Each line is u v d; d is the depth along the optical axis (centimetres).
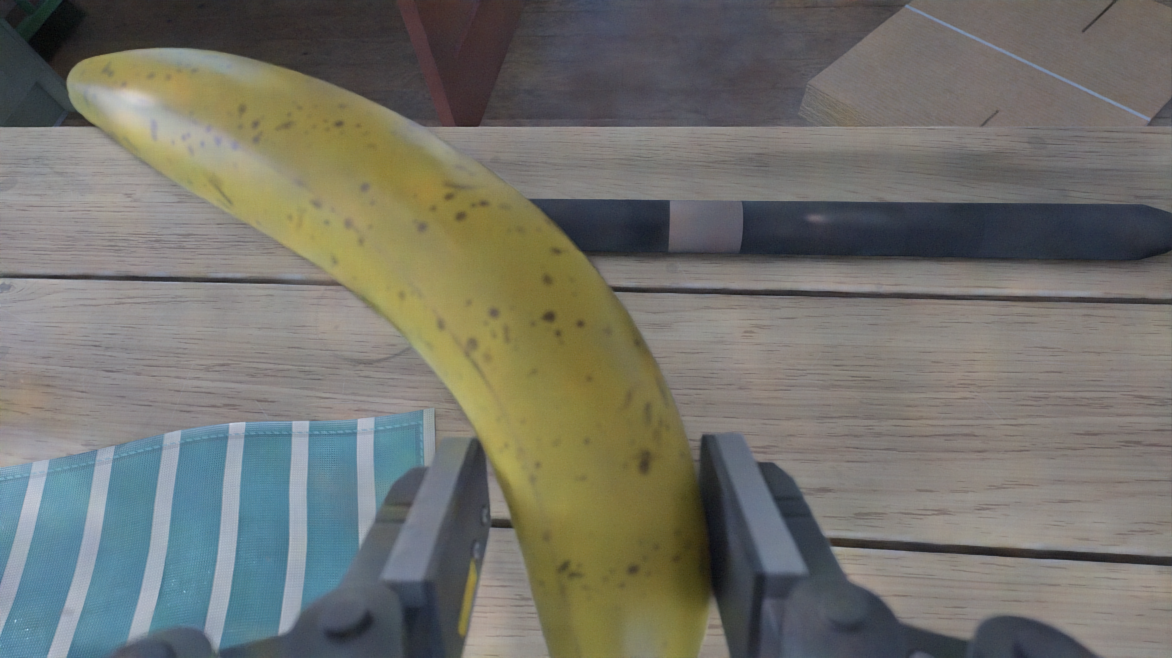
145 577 28.2
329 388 32.6
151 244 38.5
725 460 9.8
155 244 38.5
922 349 31.6
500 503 29.0
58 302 36.6
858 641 6.4
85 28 208.3
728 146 39.6
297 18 203.6
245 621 26.9
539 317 9.3
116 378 33.7
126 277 37.8
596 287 10.1
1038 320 32.0
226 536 28.9
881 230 32.3
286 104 10.6
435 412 31.5
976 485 28.1
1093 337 31.4
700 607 9.3
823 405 30.4
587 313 9.6
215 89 10.8
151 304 36.1
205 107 10.7
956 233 32.0
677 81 176.5
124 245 38.6
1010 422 29.4
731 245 33.5
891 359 31.5
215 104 10.7
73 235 39.3
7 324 36.1
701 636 9.4
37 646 26.9
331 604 6.8
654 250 34.4
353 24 200.0
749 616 7.7
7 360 34.8
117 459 31.1
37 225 39.9
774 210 32.9
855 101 153.0
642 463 9.0
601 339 9.5
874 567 26.6
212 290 36.4
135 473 30.7
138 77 11.2
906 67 158.2
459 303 9.5
